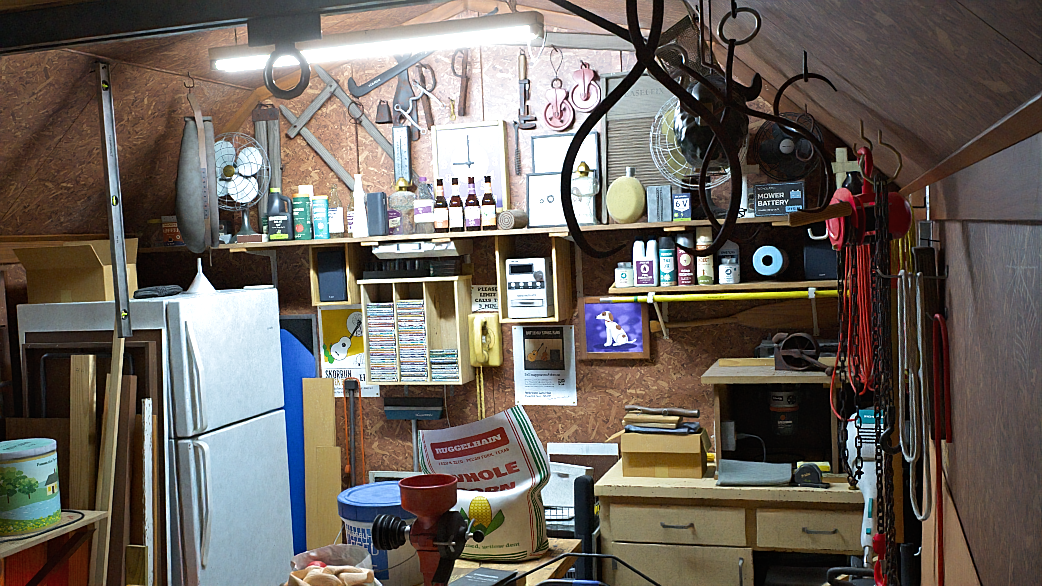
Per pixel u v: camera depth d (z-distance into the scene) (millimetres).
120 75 4077
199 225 4239
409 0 1405
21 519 3595
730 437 3896
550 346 4557
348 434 4887
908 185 3217
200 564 4134
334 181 4815
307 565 3225
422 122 4663
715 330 4337
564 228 4191
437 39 3527
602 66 4401
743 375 3849
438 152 4598
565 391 4551
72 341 4200
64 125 4060
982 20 878
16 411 4386
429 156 4665
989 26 878
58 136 4085
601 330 4457
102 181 4552
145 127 4477
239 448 4413
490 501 3520
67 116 4031
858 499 3633
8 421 4225
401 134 4617
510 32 3449
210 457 4216
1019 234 1300
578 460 4522
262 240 4625
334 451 4808
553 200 4451
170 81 4353
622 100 4345
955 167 1810
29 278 4272
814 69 2325
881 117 2195
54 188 4330
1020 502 1357
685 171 4103
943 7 936
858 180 4126
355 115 4715
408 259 4732
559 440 4577
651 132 4137
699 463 3928
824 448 3988
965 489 2112
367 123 4699
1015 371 1368
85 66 3883
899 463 2819
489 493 3541
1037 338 1188
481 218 4599
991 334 1612
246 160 4692
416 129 4650
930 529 2968
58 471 4144
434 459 3664
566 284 4432
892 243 2830
